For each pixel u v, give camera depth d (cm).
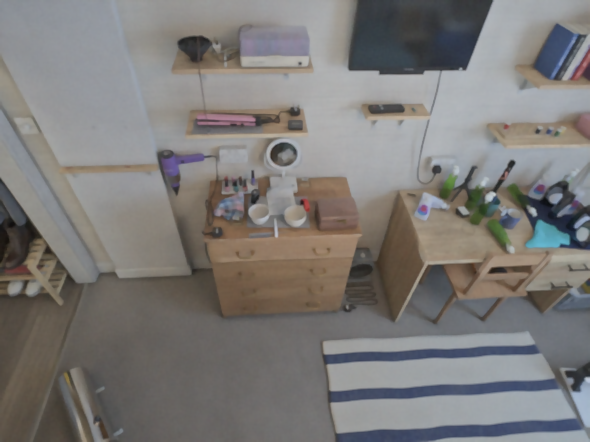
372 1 139.7
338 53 161.1
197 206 223.9
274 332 235.7
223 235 179.1
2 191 188.0
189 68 140.4
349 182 218.4
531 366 223.5
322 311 247.0
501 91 180.6
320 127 188.6
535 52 166.9
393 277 241.8
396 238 234.0
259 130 164.7
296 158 194.6
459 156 209.6
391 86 174.5
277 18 148.7
